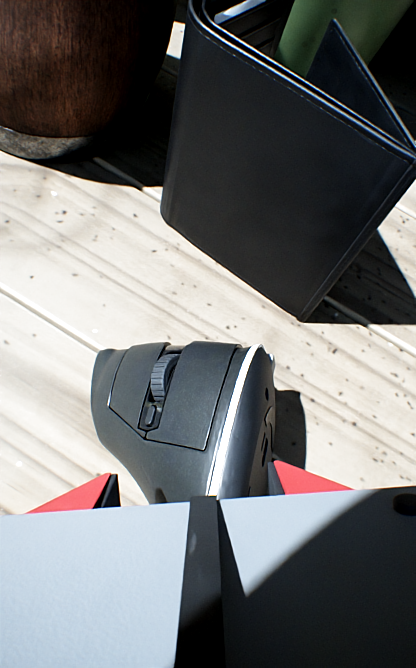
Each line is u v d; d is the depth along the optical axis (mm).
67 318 269
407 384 297
